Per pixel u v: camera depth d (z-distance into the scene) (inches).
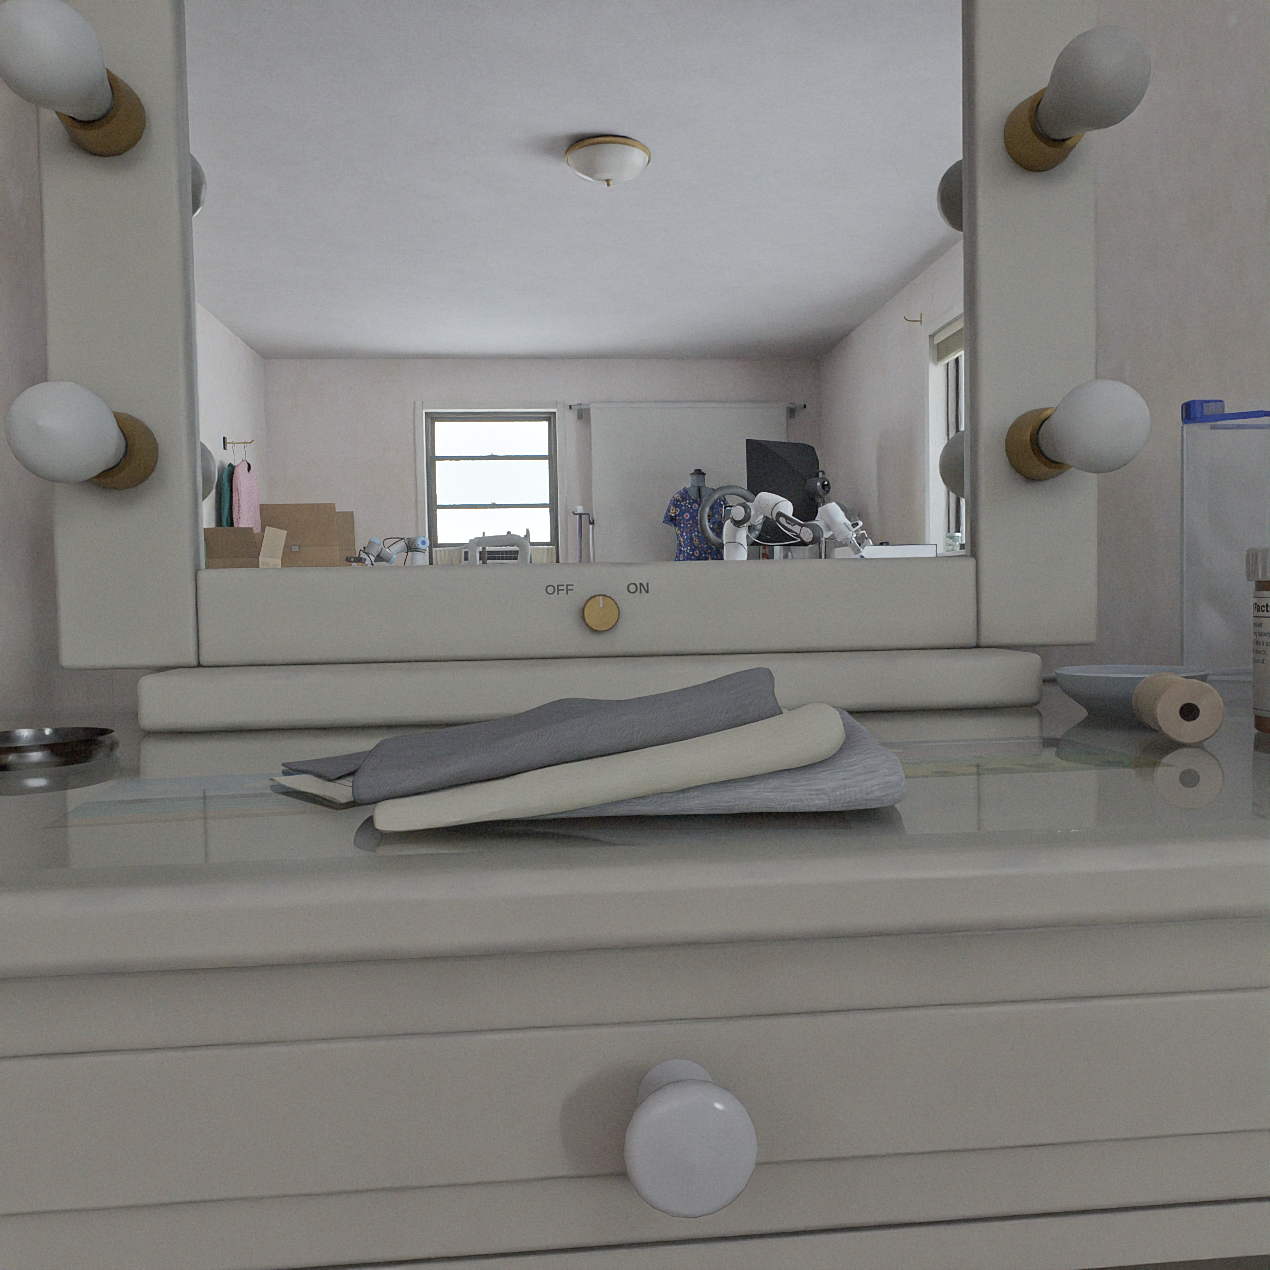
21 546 28.44
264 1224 11.51
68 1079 11.15
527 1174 11.63
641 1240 11.91
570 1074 11.62
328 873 11.20
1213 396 31.26
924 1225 12.30
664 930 11.14
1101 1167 12.35
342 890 10.87
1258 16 30.93
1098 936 12.23
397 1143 11.48
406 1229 11.65
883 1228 12.26
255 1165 11.36
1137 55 21.42
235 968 11.39
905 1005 12.06
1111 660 31.29
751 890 11.20
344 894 10.86
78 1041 11.26
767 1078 11.82
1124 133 30.70
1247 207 31.12
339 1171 11.44
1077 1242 12.44
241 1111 11.32
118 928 10.64
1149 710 18.14
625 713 13.24
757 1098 11.82
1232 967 12.39
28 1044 11.21
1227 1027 12.29
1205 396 31.23
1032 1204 12.29
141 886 10.85
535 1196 11.76
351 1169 11.45
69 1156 11.18
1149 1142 12.39
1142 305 30.95
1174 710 17.60
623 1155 10.58
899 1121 11.98
